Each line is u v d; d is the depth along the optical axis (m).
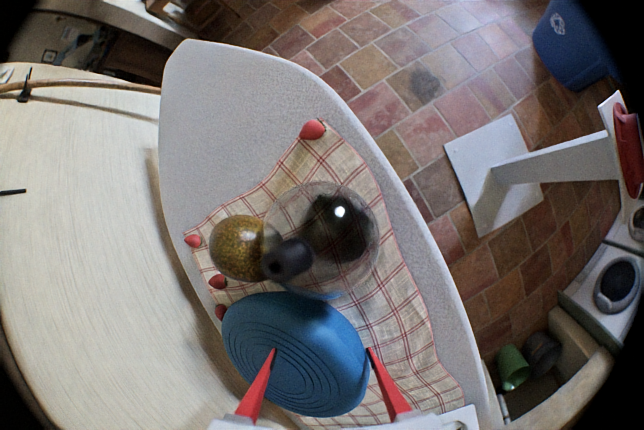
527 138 0.694
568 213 0.588
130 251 0.326
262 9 1.201
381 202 0.212
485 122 0.796
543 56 0.468
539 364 0.516
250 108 0.264
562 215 0.614
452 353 0.189
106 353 0.178
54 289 0.146
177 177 0.330
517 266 0.769
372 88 1.004
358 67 1.015
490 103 0.765
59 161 0.220
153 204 0.430
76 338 0.144
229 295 0.302
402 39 0.897
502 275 0.809
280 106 0.248
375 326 0.224
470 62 0.767
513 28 0.550
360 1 0.938
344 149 0.223
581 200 0.521
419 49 0.872
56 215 0.195
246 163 0.272
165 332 0.301
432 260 0.199
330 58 1.065
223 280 0.287
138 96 0.510
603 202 0.382
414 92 0.923
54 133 0.209
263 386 0.135
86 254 0.235
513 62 0.636
